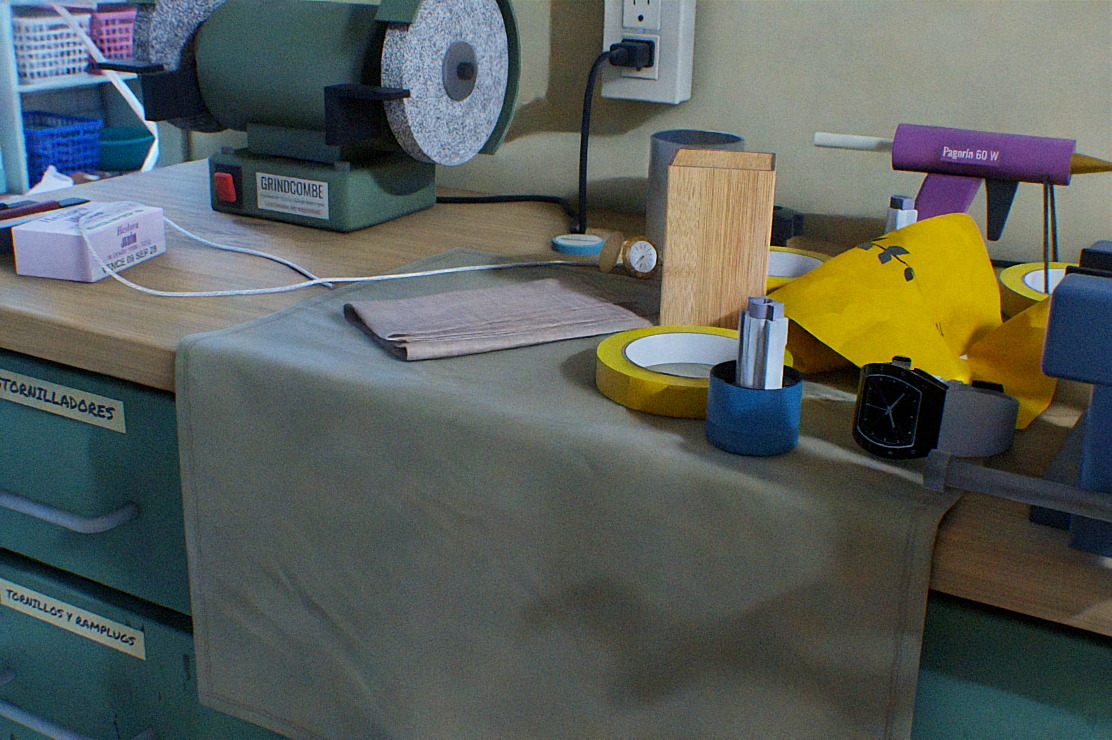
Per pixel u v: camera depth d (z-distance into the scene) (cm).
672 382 70.9
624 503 66.7
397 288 93.7
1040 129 99.9
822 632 63.0
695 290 83.9
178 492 87.2
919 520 59.5
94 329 84.1
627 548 67.3
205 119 119.5
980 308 84.6
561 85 119.2
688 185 81.9
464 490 71.4
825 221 110.3
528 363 79.2
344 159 110.5
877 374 66.0
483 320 84.1
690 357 79.5
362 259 101.5
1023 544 58.1
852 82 106.1
